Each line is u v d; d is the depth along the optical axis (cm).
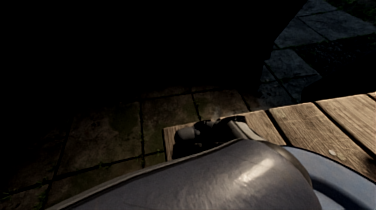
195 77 120.8
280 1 123.2
